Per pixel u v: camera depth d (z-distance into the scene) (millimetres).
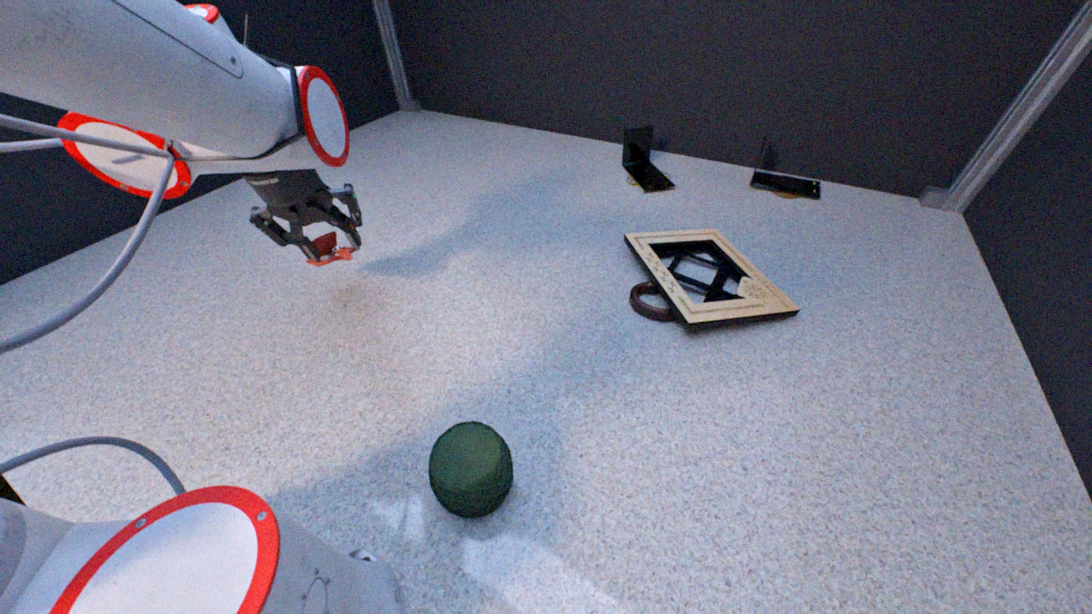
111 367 592
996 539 403
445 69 1296
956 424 498
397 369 580
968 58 741
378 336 629
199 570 217
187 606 205
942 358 575
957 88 773
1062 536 403
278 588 219
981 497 433
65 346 625
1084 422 462
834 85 861
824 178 981
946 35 737
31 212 750
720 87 966
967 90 768
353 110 1289
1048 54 684
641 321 642
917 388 539
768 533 413
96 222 835
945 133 823
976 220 804
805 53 851
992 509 424
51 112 733
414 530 422
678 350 597
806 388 543
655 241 746
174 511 240
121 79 178
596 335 622
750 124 985
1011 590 371
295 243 558
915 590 374
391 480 462
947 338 603
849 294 680
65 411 536
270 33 1012
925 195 880
